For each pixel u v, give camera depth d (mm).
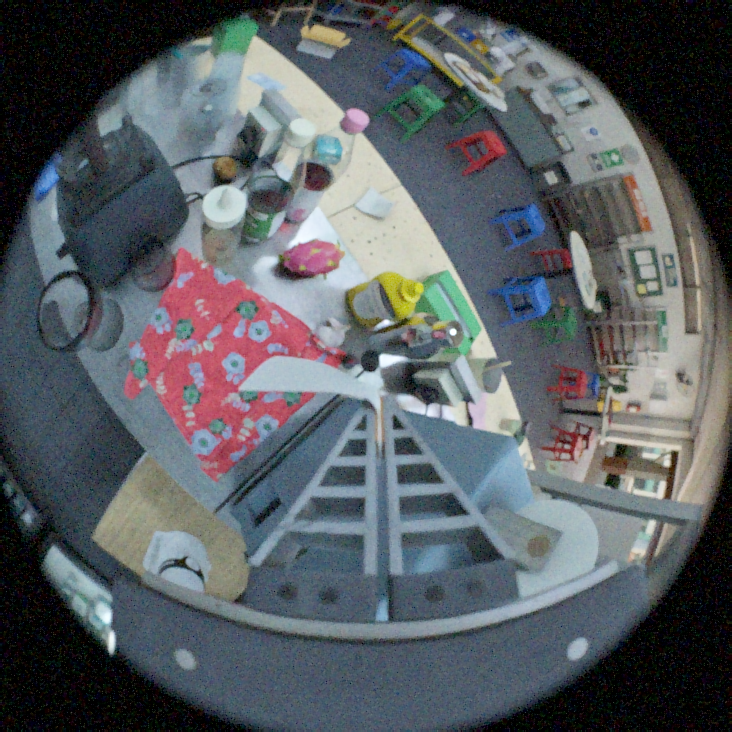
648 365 3017
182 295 411
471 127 2248
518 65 1586
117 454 939
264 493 467
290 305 517
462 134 2137
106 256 261
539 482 472
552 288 2983
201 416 436
